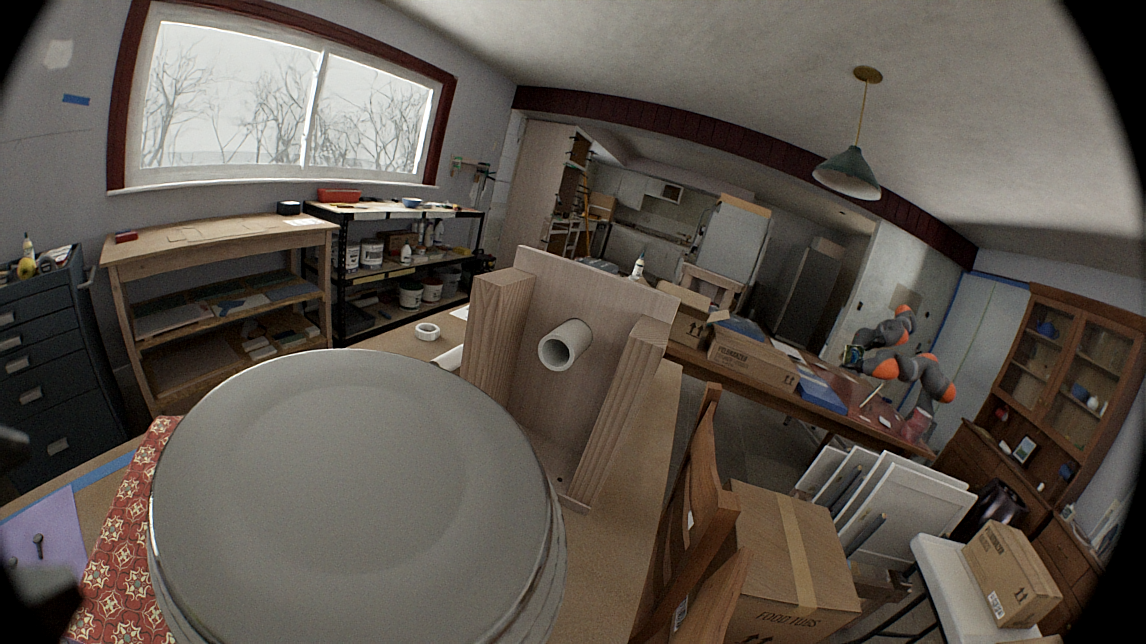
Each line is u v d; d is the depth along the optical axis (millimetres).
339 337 1900
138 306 846
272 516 71
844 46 855
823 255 4480
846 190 1291
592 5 1363
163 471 58
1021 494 580
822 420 1218
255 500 72
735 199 2826
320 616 53
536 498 117
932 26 407
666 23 1354
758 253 2855
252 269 1576
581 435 472
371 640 53
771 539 520
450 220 3288
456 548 89
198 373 1065
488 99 2962
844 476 945
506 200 4112
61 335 319
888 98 989
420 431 131
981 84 424
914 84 755
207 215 1181
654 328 349
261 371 120
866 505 706
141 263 652
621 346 412
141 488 173
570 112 3122
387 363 162
